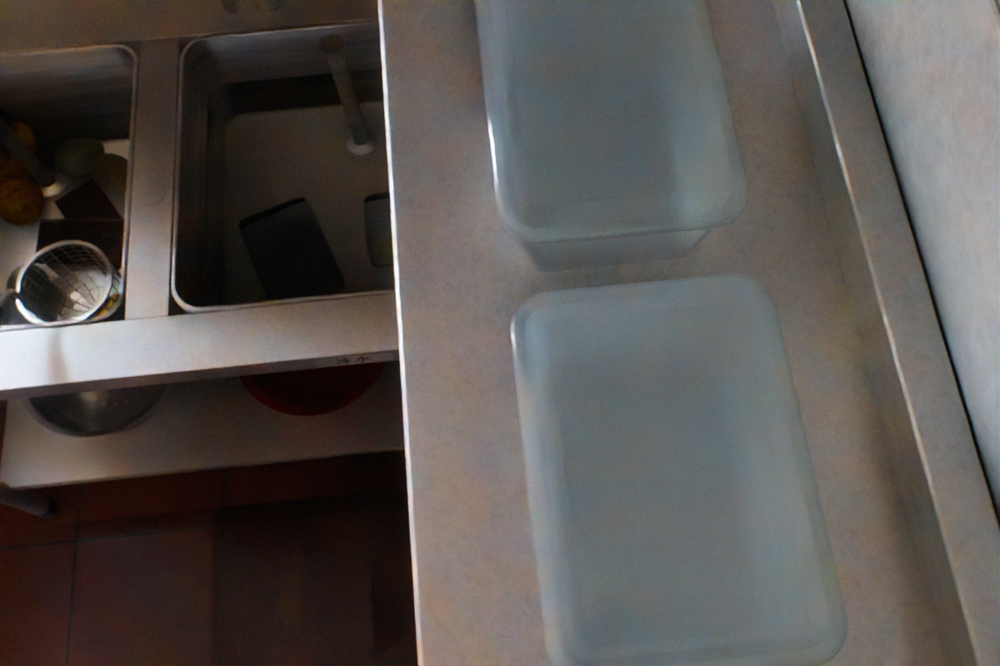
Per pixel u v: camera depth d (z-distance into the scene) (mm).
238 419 1785
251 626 1819
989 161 398
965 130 415
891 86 483
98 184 1480
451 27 566
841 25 521
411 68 555
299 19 1352
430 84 551
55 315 1405
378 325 1171
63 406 1772
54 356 1160
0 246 1479
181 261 1228
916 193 467
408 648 1801
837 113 499
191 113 1339
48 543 1884
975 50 400
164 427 1781
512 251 509
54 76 1384
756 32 562
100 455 1761
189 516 1900
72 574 1860
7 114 1448
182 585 1849
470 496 459
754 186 523
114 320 1197
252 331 1170
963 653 407
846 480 460
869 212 476
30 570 1864
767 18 566
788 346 487
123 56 1358
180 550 1875
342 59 1291
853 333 489
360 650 1800
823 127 508
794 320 492
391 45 562
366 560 1864
